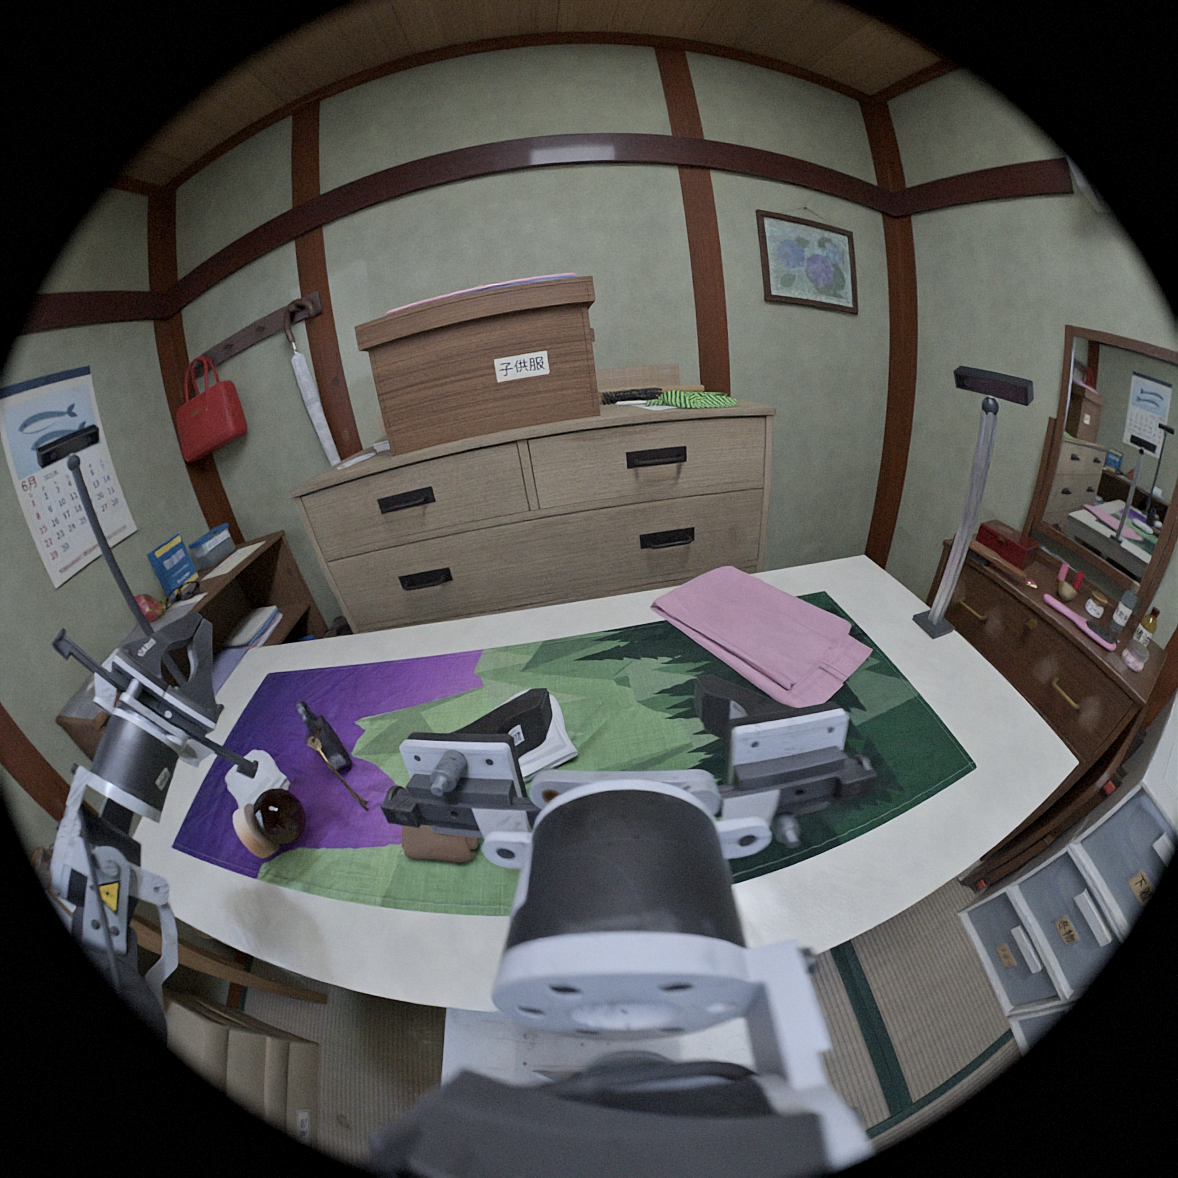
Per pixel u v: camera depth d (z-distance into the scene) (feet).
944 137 1.115
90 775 0.231
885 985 1.425
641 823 0.255
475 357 2.056
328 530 2.340
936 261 2.297
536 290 1.866
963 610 2.529
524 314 1.969
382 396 2.057
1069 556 1.864
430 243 2.468
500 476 2.371
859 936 1.892
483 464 2.314
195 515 2.886
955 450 3.122
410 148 1.839
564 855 0.237
